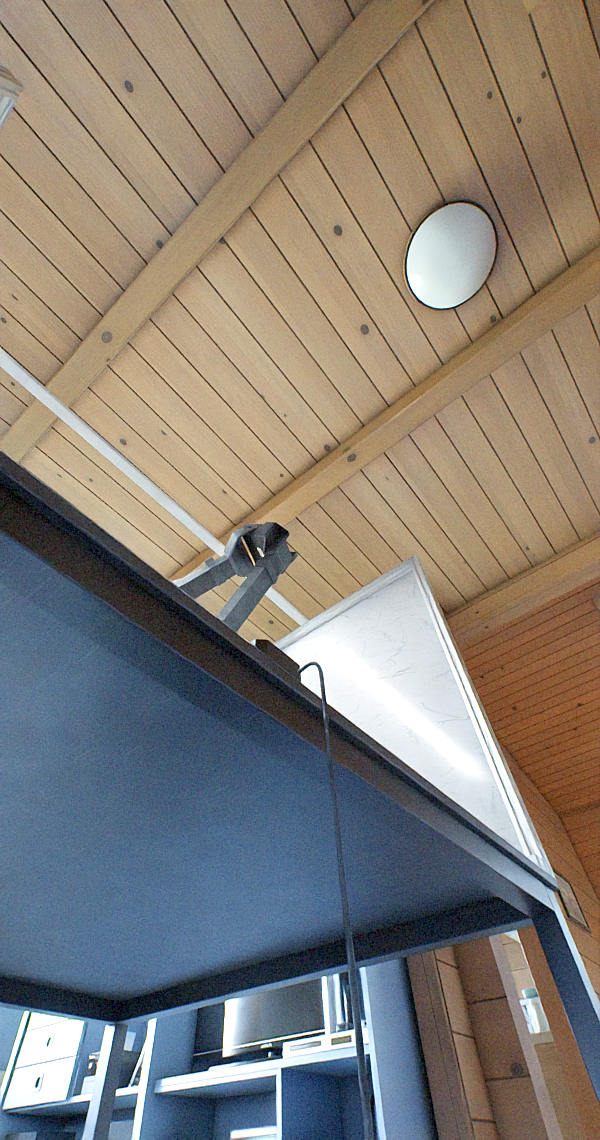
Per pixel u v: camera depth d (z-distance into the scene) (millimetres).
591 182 1517
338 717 545
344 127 1428
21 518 346
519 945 3923
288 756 500
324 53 1334
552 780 4142
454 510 2246
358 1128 1505
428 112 1411
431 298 1663
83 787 613
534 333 1674
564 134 1446
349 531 2308
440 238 1534
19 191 1505
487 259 1585
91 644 454
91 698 503
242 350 1802
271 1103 1707
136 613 387
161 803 642
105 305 1703
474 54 1340
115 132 1426
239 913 902
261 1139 1418
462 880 823
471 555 2409
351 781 533
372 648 1567
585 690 3705
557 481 2163
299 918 925
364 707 1433
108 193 1512
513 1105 1351
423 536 2333
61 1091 1929
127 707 514
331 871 790
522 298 1712
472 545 2371
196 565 2292
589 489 2191
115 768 587
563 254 1633
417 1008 1500
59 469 2084
